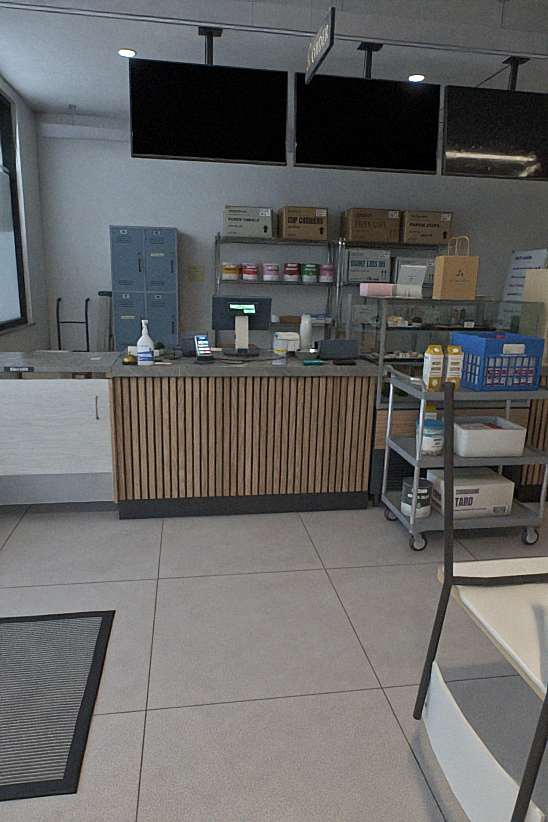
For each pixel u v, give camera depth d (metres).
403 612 2.364
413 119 3.547
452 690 1.919
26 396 2.934
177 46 3.537
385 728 1.749
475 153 3.637
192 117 3.337
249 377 3.104
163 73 3.284
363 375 3.166
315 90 3.431
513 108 3.643
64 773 1.556
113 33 3.370
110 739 1.681
